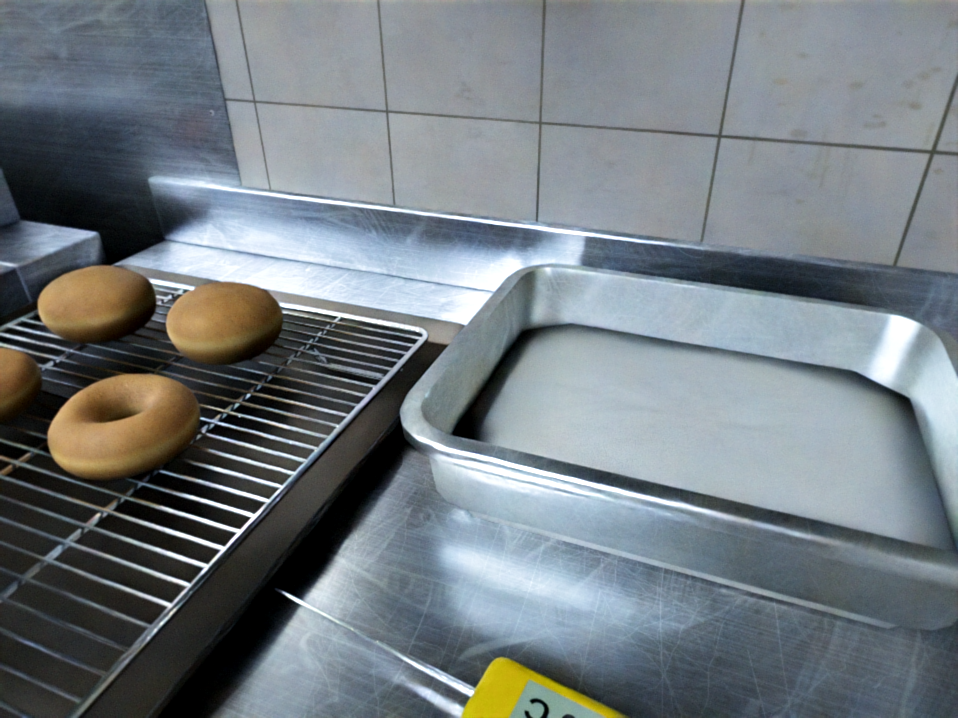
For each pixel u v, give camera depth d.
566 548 0.375
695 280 0.583
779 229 0.554
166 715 0.293
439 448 0.352
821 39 0.479
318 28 0.610
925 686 0.303
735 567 0.339
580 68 0.547
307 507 0.400
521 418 0.451
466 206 0.646
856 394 0.472
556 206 0.613
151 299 0.538
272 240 0.731
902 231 0.522
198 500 0.374
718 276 0.574
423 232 0.657
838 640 0.324
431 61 0.588
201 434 0.427
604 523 0.355
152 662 0.312
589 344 0.528
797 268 0.547
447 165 0.631
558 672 0.310
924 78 0.469
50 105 0.768
